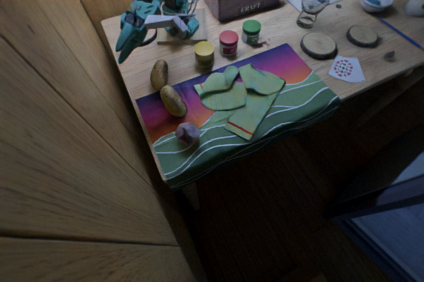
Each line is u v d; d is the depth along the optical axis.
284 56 0.657
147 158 0.662
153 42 0.689
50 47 0.229
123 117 0.534
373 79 0.615
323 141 1.347
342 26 0.719
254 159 1.295
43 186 0.121
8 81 0.131
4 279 0.078
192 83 0.611
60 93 0.203
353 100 1.488
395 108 1.456
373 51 0.665
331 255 1.064
